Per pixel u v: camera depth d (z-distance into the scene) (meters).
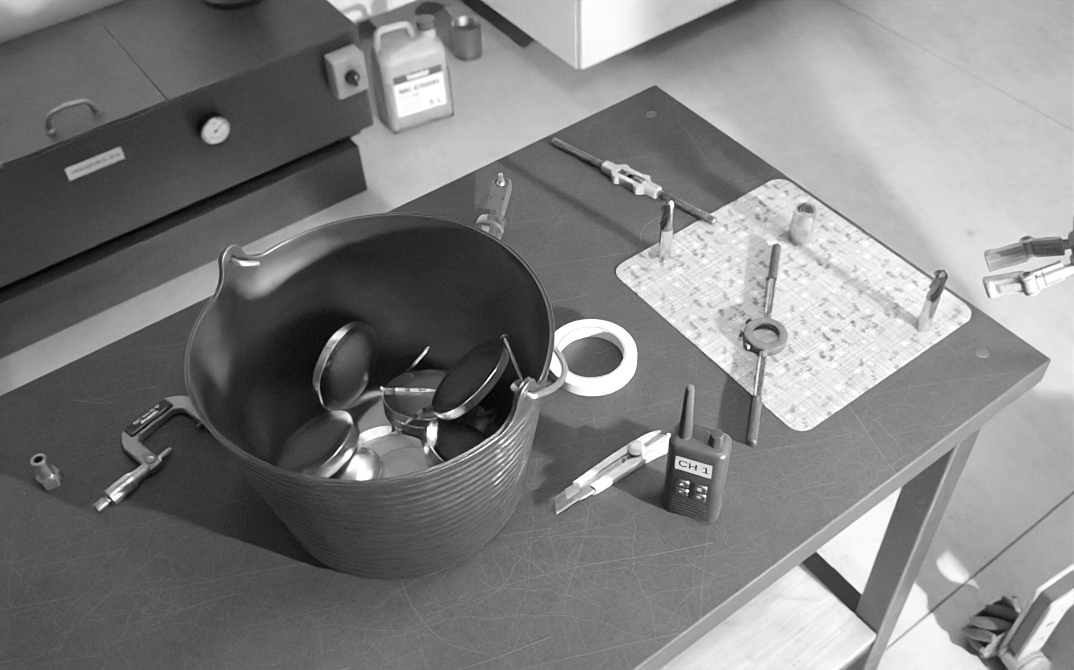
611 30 2.802
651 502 1.105
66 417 1.204
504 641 1.005
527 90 3.025
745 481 1.119
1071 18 3.198
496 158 2.819
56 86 2.314
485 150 2.844
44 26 2.510
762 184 1.446
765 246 1.361
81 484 1.141
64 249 2.327
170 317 1.307
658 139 1.520
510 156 1.503
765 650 1.649
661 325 1.274
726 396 1.198
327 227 1.075
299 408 1.153
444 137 2.887
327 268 1.101
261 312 1.071
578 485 1.112
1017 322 2.369
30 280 2.348
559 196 1.441
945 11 3.244
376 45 2.754
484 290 1.093
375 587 1.047
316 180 2.626
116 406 1.213
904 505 1.449
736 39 3.172
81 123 2.219
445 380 1.121
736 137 2.851
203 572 1.064
